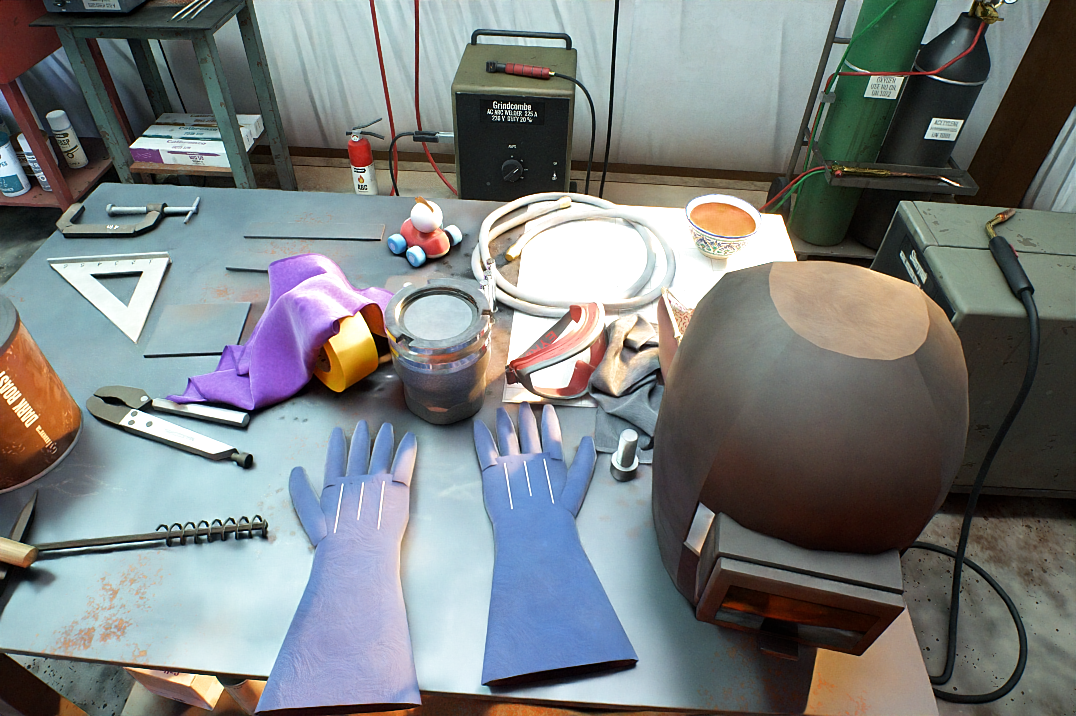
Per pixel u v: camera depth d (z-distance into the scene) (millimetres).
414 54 2579
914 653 636
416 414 828
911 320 486
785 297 501
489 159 2201
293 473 744
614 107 2693
